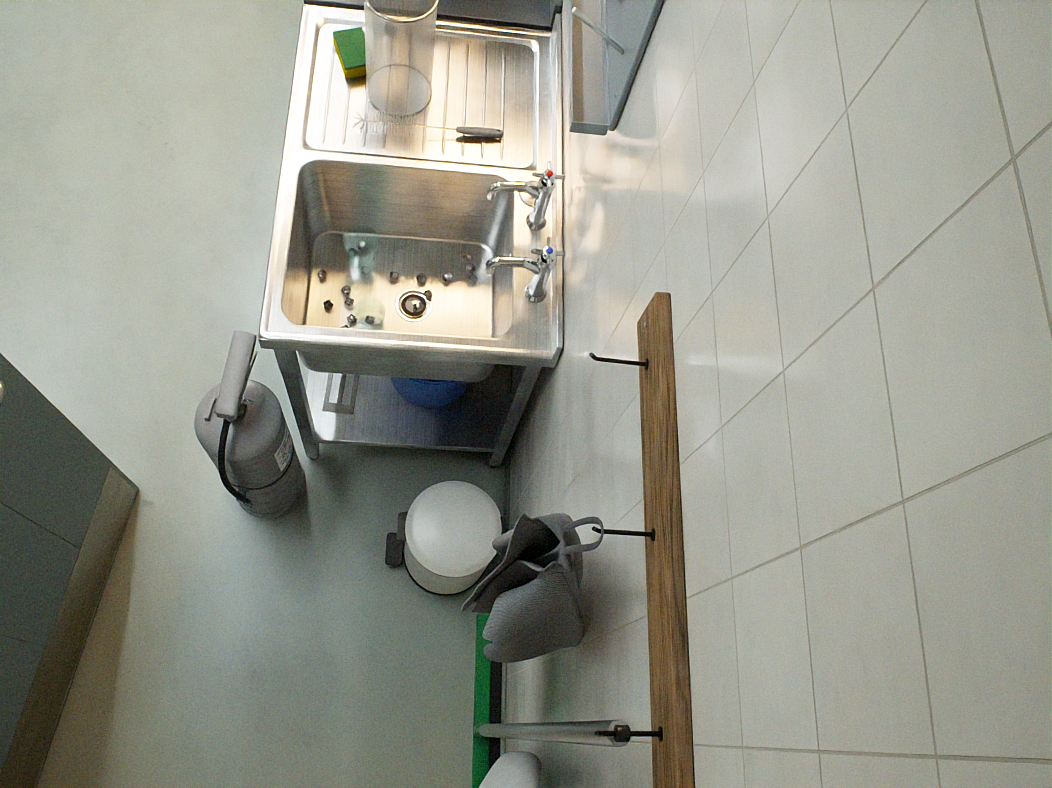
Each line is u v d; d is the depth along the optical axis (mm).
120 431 2583
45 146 2865
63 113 2916
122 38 3051
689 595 947
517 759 1628
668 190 1121
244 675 2404
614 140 1457
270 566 2514
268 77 3080
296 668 2430
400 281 2197
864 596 590
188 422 2621
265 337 1796
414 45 1827
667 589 959
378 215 2156
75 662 2317
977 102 497
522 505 2310
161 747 2312
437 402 2483
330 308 2128
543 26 2184
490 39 2149
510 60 2138
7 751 2009
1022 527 441
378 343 1826
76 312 2687
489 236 2226
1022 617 436
